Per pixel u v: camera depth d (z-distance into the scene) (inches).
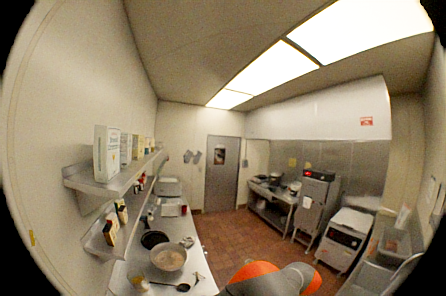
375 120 29.57
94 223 13.79
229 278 41.09
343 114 44.46
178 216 53.97
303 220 63.46
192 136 112.89
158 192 79.71
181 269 23.28
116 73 25.18
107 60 19.00
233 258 57.46
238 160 131.70
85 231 10.12
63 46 5.50
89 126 17.15
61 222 5.26
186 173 109.42
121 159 22.72
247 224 98.38
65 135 10.02
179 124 108.78
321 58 32.91
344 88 43.31
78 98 12.54
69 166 10.46
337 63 32.65
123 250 12.45
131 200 31.51
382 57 17.88
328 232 43.49
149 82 63.15
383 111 25.91
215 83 68.00
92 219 13.81
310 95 63.18
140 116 56.55
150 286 13.78
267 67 46.61
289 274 10.02
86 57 11.69
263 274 8.49
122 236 15.83
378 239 16.47
